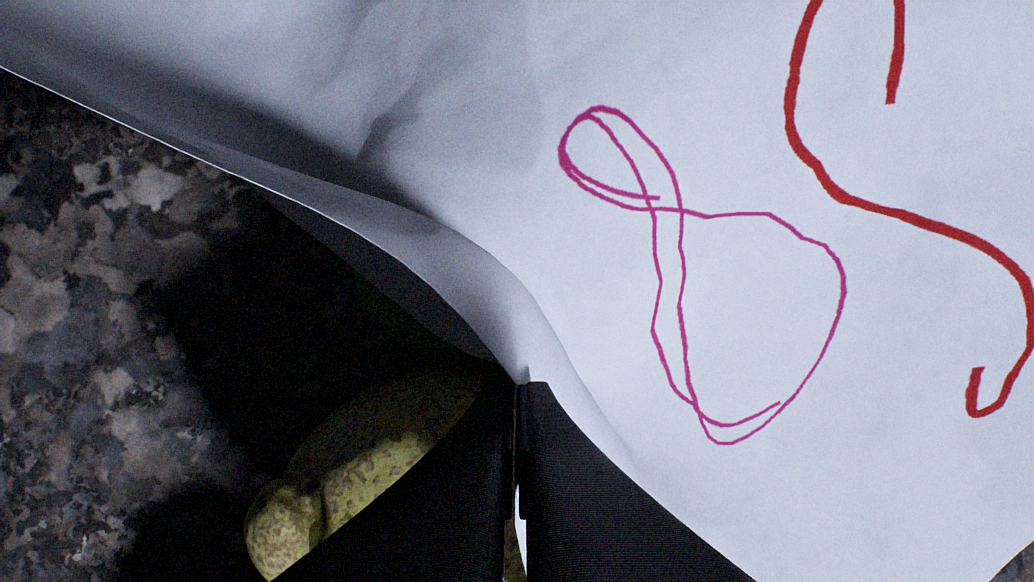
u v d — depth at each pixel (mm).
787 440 195
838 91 156
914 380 192
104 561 213
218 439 218
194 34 173
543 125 150
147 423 219
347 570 76
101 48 158
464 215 151
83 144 232
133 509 215
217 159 98
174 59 169
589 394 149
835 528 198
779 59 151
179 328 223
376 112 163
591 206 152
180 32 172
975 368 188
